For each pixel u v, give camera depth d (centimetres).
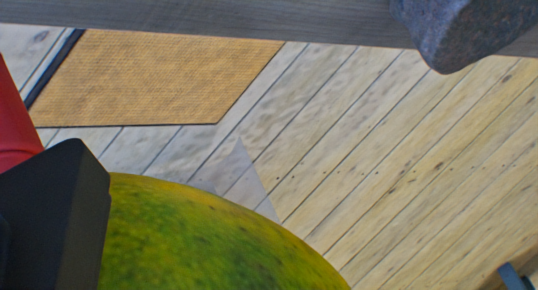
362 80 274.5
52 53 215.5
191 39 229.5
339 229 332.2
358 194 320.4
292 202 306.0
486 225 382.8
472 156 335.7
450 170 336.0
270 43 243.0
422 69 283.5
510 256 418.5
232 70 244.2
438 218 359.4
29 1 68.0
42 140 234.8
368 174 314.3
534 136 345.4
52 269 13.9
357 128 291.3
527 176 366.7
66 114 229.6
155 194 17.6
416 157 319.3
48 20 70.1
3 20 68.3
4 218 15.3
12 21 68.7
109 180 15.6
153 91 237.1
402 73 280.5
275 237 18.1
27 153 46.6
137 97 236.1
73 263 14.1
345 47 260.0
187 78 239.0
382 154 308.5
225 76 244.8
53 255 14.1
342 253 346.2
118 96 232.9
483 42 82.8
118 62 224.5
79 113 231.3
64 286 13.8
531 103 326.7
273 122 270.6
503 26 82.6
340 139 291.6
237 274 17.0
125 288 16.2
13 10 68.0
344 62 265.2
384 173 317.8
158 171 264.1
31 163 15.8
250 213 18.5
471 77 298.3
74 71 220.4
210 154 269.7
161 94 239.2
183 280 16.5
